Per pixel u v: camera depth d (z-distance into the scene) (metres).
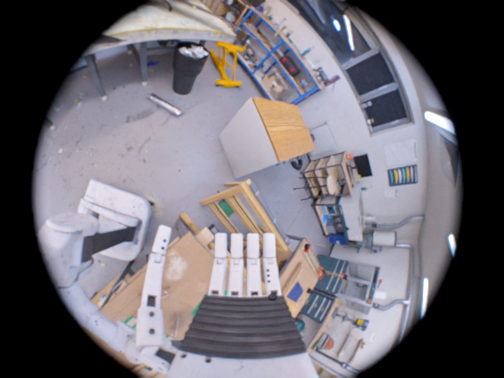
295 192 2.328
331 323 1.506
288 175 2.259
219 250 0.140
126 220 0.594
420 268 1.035
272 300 0.085
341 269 1.945
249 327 0.058
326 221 2.769
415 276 1.067
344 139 1.949
